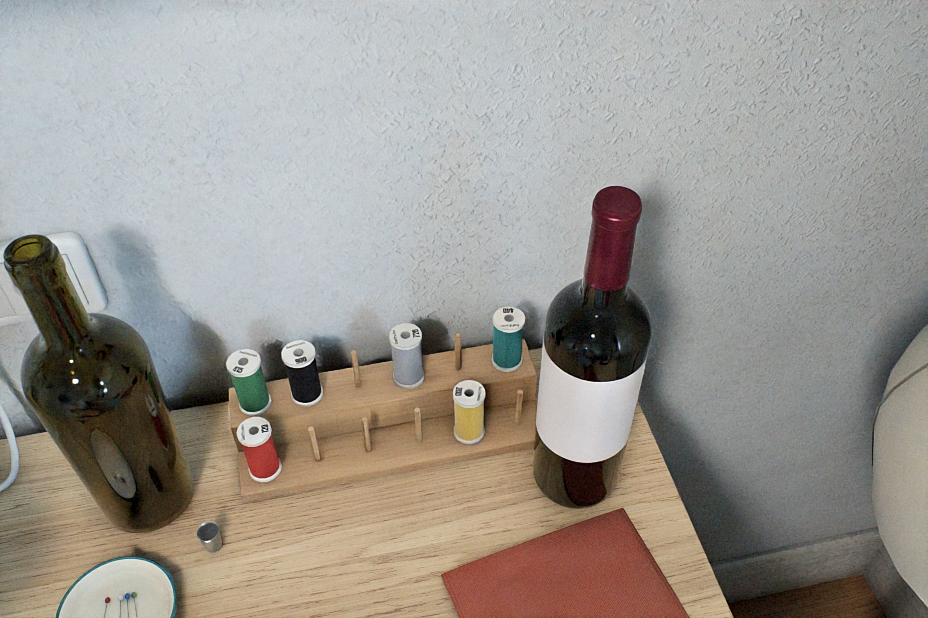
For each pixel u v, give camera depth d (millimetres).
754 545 1364
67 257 682
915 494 605
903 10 695
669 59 681
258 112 637
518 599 686
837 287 936
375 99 651
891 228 885
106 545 728
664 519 742
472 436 773
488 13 620
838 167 806
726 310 923
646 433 802
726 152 763
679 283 875
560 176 742
